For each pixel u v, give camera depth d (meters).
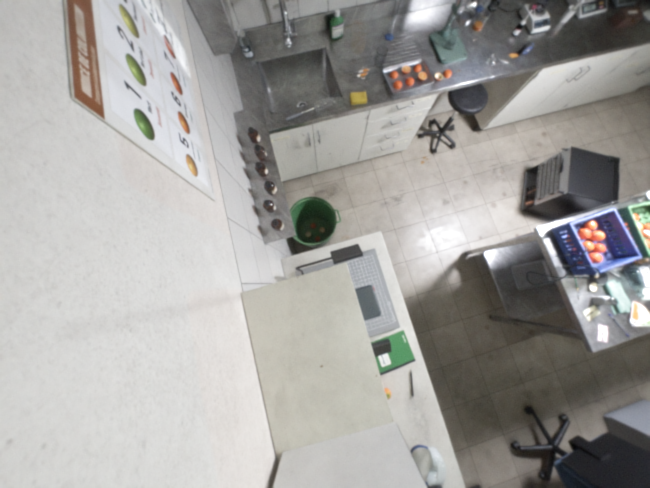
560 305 1.957
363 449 0.514
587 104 2.646
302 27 1.620
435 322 2.185
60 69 0.275
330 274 0.648
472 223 2.366
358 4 1.597
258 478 0.462
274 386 0.594
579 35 1.710
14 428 0.161
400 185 2.430
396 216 2.368
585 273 1.304
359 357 0.610
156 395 0.284
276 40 1.655
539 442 2.013
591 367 2.131
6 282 0.178
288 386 0.594
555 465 1.604
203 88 0.809
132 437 0.241
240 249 0.732
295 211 1.983
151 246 0.347
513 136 2.555
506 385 2.094
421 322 2.183
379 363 1.267
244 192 0.977
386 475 0.435
